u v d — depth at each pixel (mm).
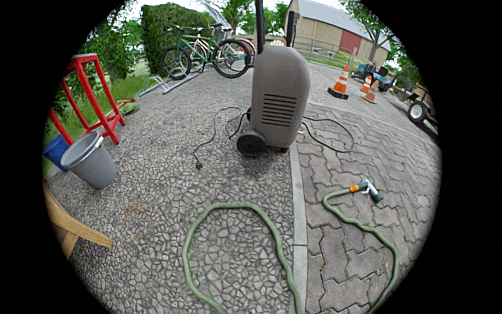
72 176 619
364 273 320
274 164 729
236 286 349
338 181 638
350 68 4522
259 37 383
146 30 1809
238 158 755
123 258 362
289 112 564
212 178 660
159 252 408
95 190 562
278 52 414
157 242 433
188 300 303
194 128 968
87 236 279
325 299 289
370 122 1201
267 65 445
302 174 673
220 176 667
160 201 556
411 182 600
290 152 788
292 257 413
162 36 1985
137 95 1784
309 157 770
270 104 554
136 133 954
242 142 690
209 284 350
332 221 492
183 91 1654
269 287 345
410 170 683
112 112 1376
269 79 478
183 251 401
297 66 425
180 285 335
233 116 1091
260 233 481
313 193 595
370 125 1146
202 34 3313
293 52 407
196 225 475
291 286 325
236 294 330
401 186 585
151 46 2103
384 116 1454
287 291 330
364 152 813
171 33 2128
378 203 526
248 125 995
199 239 459
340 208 533
